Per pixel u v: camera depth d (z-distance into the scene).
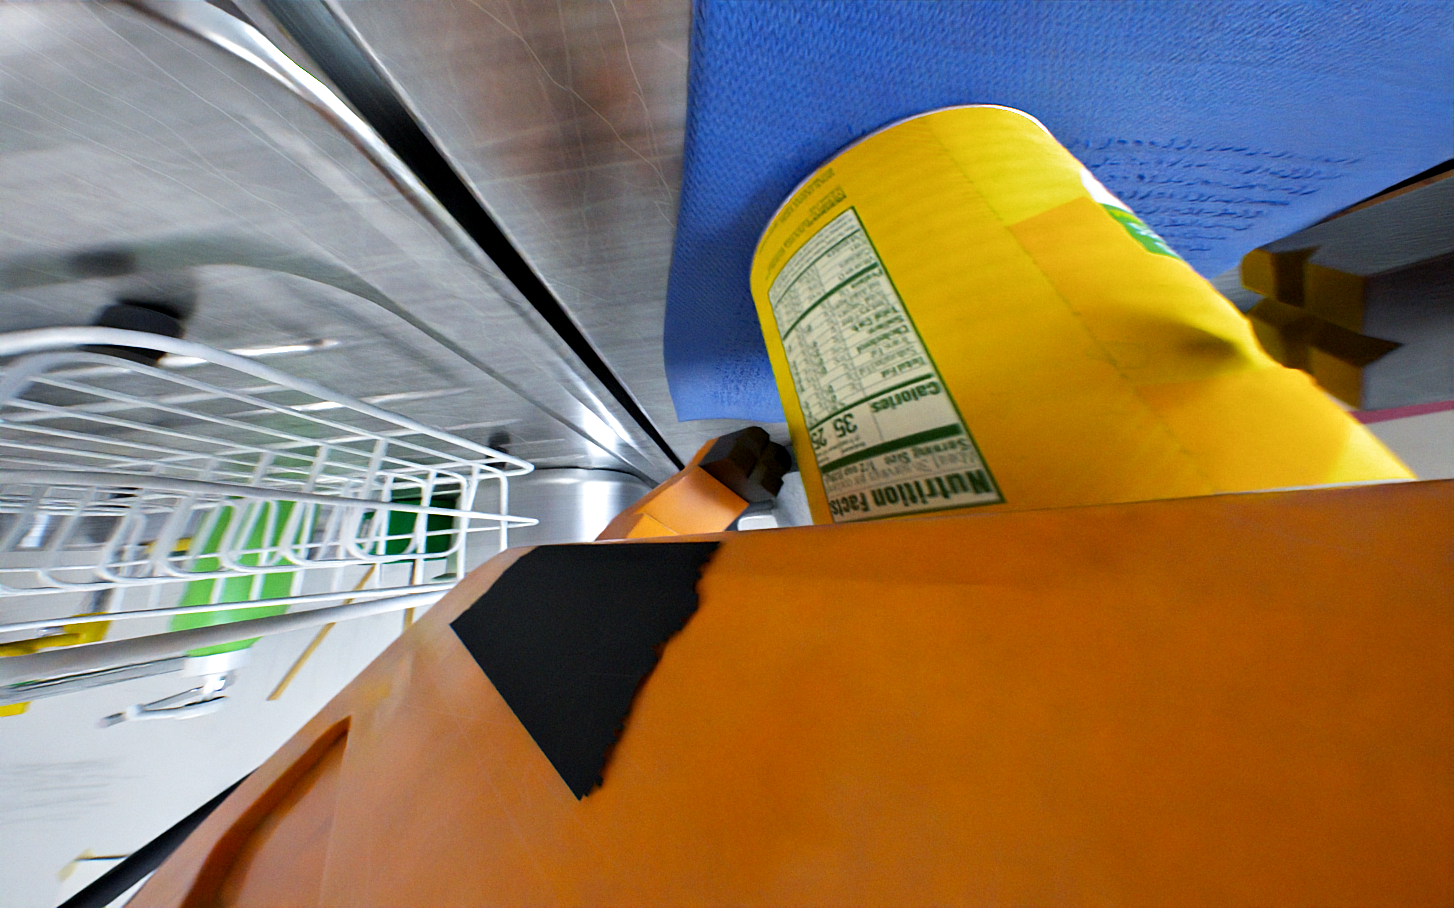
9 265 0.084
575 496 0.312
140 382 0.142
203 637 0.084
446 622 0.061
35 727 0.515
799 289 0.074
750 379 0.174
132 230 0.078
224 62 0.054
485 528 0.250
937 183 0.060
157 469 0.178
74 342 0.089
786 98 0.064
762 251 0.090
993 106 0.066
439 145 0.068
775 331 0.084
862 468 0.057
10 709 0.430
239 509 0.164
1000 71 0.063
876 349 0.057
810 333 0.070
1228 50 0.063
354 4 0.050
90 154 0.064
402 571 0.559
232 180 0.071
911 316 0.055
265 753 0.478
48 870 0.448
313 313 0.114
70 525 0.169
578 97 0.062
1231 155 0.082
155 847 0.076
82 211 0.074
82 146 0.063
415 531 0.219
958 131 0.063
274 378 0.113
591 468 0.342
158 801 0.467
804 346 0.072
